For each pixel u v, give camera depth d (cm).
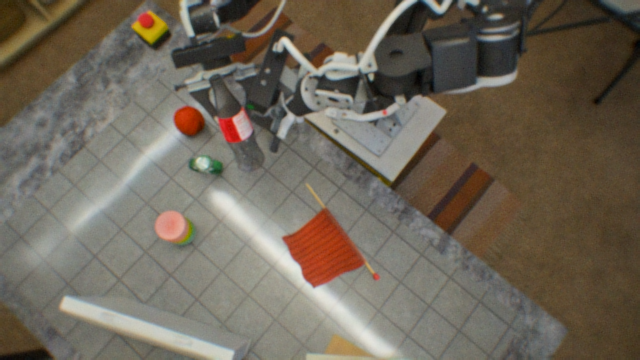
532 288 173.6
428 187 184.1
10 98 192.9
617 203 184.0
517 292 103.3
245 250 104.8
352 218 107.5
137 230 105.7
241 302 101.4
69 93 115.9
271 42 59.6
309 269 103.0
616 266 176.6
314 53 201.3
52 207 106.9
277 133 64.3
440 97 196.6
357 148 138.2
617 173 187.8
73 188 108.4
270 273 103.4
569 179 186.7
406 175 185.4
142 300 101.2
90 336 98.8
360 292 102.5
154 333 74.7
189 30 69.3
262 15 206.6
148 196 108.1
